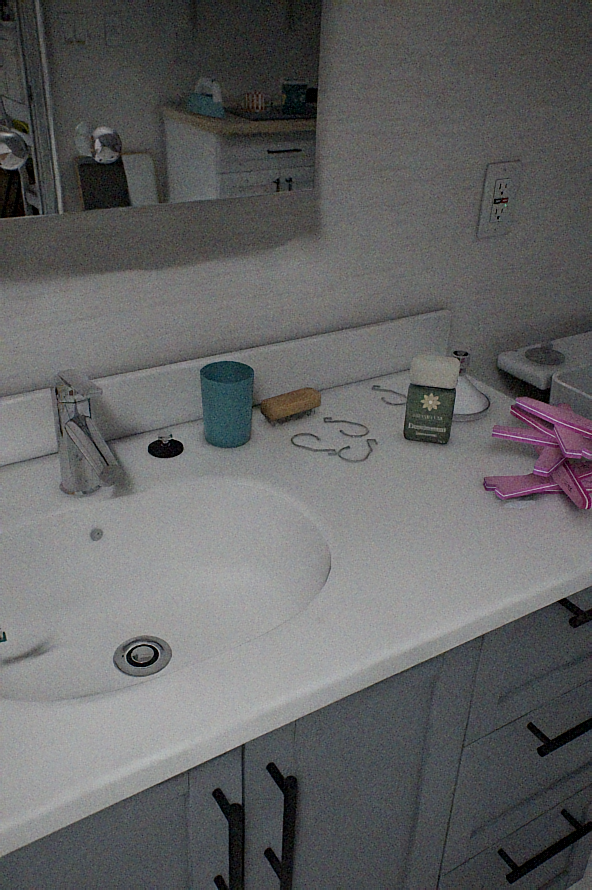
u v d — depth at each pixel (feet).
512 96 4.164
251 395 3.647
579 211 4.794
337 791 2.966
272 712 2.394
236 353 3.900
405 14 3.649
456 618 2.756
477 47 3.925
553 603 3.152
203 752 2.306
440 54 3.833
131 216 3.384
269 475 3.511
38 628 3.243
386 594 2.851
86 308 3.454
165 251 3.530
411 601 2.823
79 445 3.065
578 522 3.284
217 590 3.496
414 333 4.430
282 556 3.441
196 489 3.469
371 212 4.014
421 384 3.667
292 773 2.767
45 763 2.198
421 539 3.143
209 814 2.577
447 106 3.980
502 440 3.861
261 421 3.941
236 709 2.379
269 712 2.389
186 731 2.304
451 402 3.679
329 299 4.109
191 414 3.889
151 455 3.623
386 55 3.686
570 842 3.931
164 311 3.652
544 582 2.942
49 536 3.239
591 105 4.478
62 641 3.211
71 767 2.189
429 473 3.574
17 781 2.148
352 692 2.564
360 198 3.944
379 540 3.127
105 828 2.347
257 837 2.774
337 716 2.718
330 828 3.050
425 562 3.018
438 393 3.671
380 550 3.072
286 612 3.341
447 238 4.347
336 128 3.711
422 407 3.715
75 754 2.226
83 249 3.338
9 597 3.192
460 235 4.386
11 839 2.057
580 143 4.559
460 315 4.650
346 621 2.723
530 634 3.215
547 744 3.379
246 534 3.539
